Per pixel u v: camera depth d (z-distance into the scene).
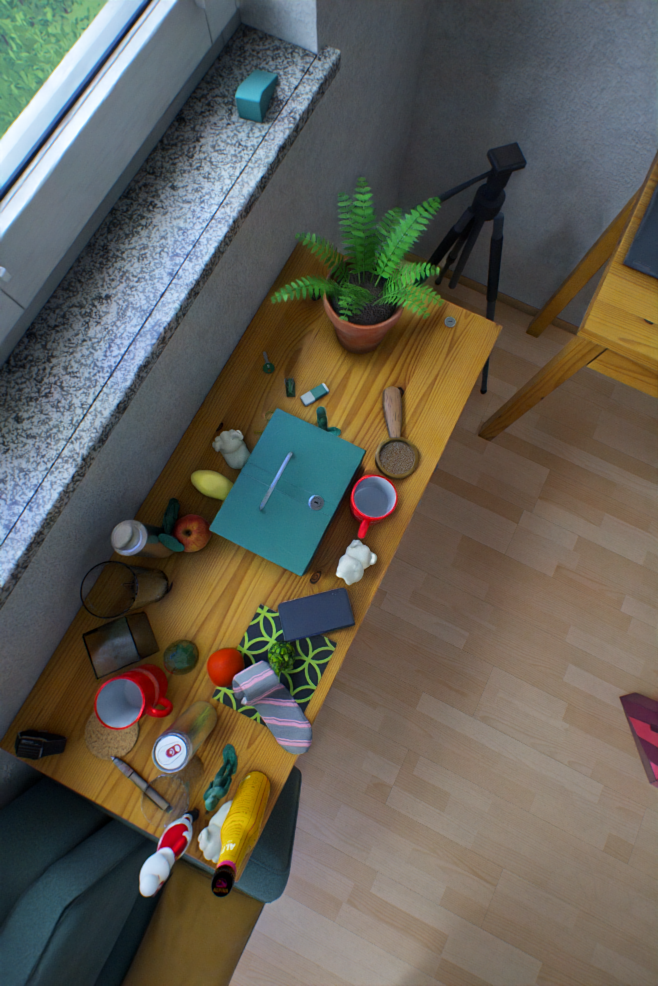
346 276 0.716
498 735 1.419
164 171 0.608
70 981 0.739
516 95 1.064
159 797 0.699
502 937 1.318
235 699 0.731
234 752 0.718
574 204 1.237
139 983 0.858
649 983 1.303
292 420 0.730
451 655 1.461
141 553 0.654
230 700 0.731
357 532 0.788
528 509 1.553
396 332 0.859
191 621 0.756
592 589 1.507
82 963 0.764
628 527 1.547
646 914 1.335
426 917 1.325
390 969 1.300
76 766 0.713
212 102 0.630
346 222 0.670
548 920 1.328
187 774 0.713
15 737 0.720
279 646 0.721
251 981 1.289
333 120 0.795
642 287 0.885
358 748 1.406
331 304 0.750
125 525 0.642
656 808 1.387
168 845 0.618
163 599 0.762
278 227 0.790
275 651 0.721
